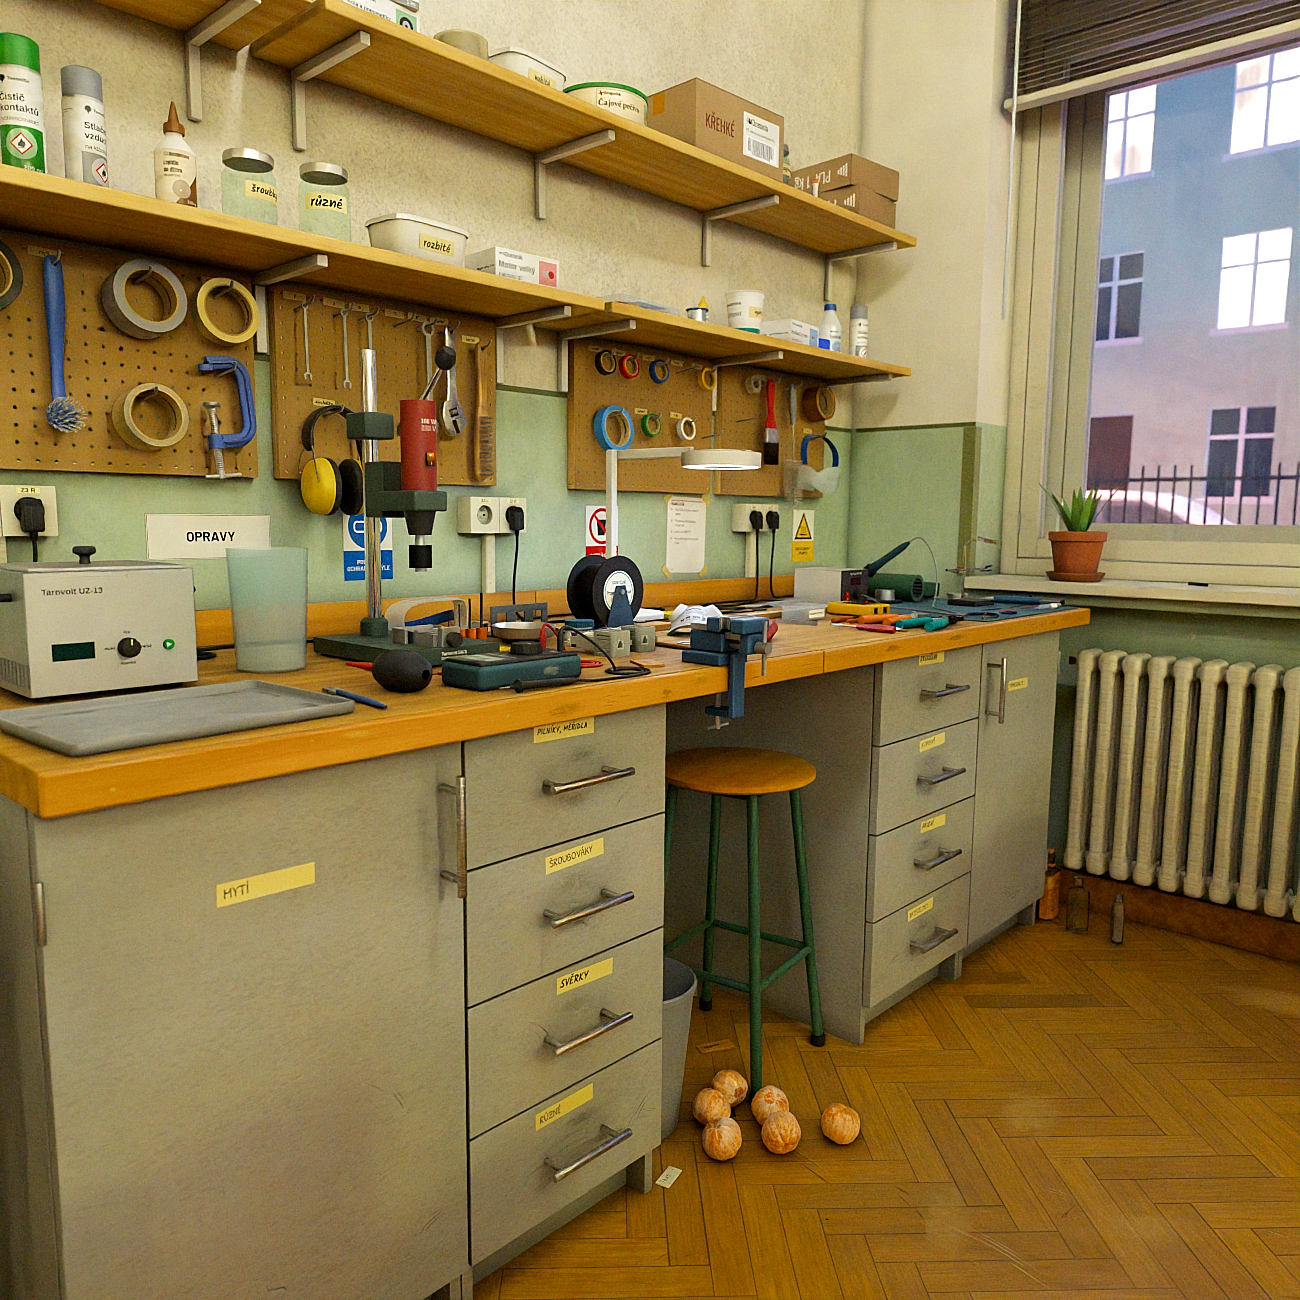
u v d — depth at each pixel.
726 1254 1.517
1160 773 2.646
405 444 1.499
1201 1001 2.331
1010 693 2.462
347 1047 1.192
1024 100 2.721
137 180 1.589
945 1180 1.691
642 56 2.346
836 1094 1.942
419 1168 1.285
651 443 2.451
